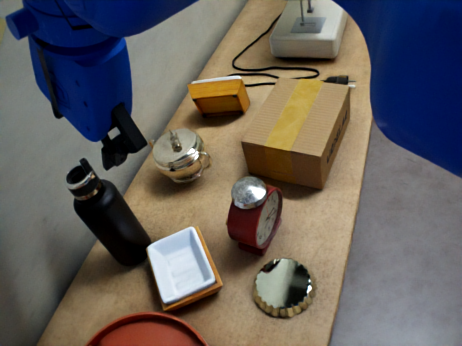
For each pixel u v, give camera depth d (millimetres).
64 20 241
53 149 627
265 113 736
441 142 113
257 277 594
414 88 106
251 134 706
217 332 569
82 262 724
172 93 950
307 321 550
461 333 1165
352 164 724
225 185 758
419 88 105
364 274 1390
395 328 1235
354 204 665
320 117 697
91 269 694
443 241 1396
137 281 657
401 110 114
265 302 567
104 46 281
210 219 712
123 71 304
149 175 823
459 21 92
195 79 1048
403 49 105
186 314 599
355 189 685
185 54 981
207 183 772
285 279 582
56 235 655
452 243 1382
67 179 543
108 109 321
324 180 694
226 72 1017
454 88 99
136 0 152
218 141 846
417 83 105
